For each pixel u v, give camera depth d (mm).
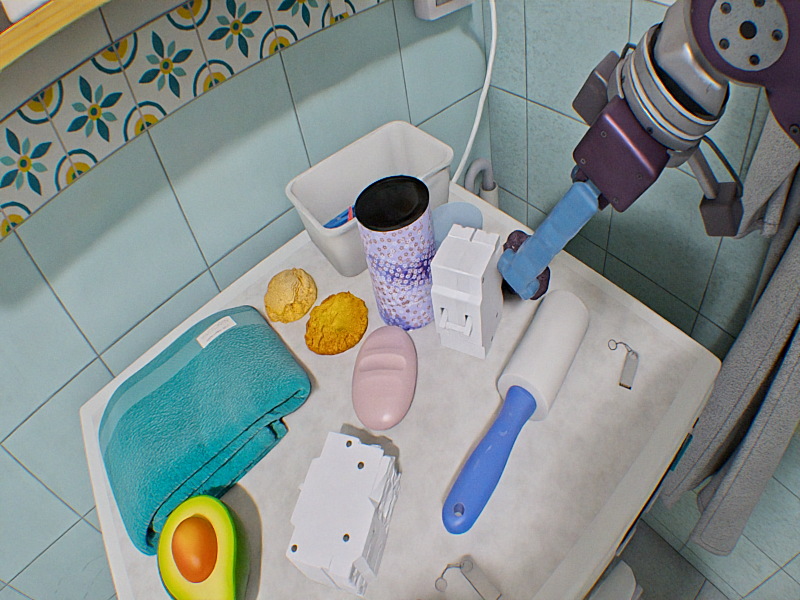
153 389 435
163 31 454
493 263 419
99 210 490
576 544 336
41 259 457
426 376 461
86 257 499
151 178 522
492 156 953
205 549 317
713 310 666
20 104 375
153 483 363
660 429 381
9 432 493
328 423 445
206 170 571
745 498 550
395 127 644
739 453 520
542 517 355
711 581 963
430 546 356
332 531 325
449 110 820
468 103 844
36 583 598
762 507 731
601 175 270
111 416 424
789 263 408
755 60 167
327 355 498
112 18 409
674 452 393
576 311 419
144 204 529
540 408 389
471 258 409
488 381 446
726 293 631
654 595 986
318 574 325
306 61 599
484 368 456
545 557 335
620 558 1064
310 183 603
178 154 535
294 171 665
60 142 423
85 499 622
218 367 443
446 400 440
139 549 360
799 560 687
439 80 773
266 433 422
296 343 516
